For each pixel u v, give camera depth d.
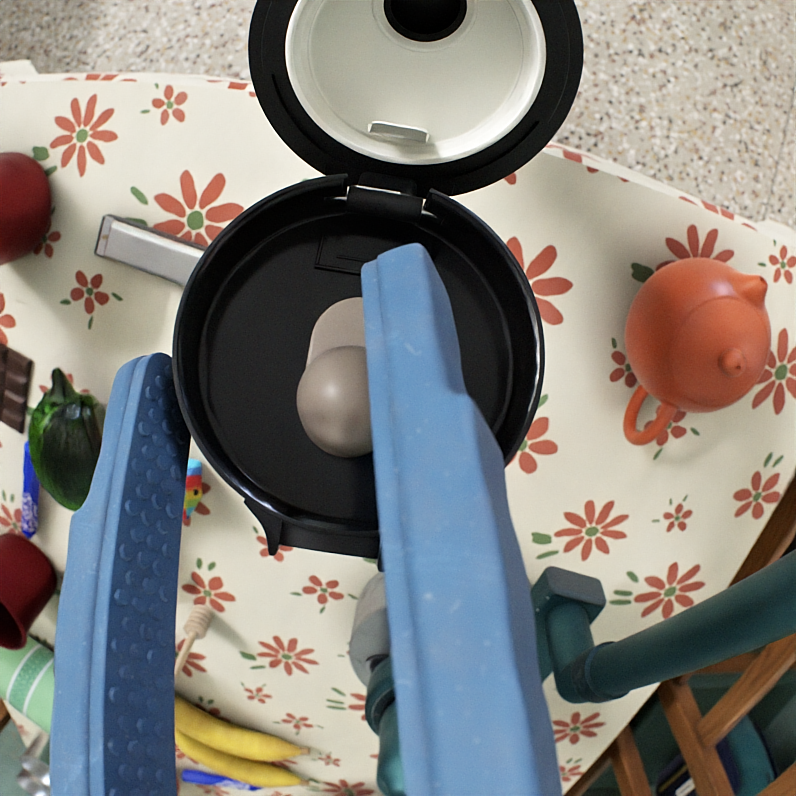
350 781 0.567
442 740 0.052
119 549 0.087
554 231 0.323
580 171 0.308
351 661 0.408
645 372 0.307
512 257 0.116
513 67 0.113
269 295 0.126
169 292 0.349
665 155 0.969
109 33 0.905
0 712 0.760
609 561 0.415
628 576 0.421
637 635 0.221
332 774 0.562
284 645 0.469
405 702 0.057
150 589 0.090
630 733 0.704
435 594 0.062
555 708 0.492
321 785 0.576
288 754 0.507
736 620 0.159
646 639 0.209
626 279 0.331
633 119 0.947
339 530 0.106
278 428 0.123
